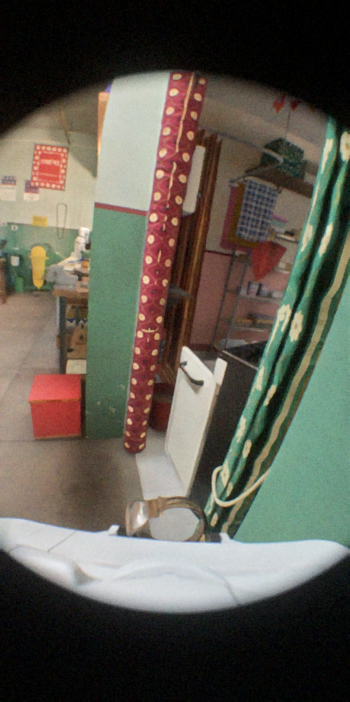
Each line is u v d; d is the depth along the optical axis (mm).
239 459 320
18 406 1581
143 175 981
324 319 239
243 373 779
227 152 2251
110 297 1149
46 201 4299
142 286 1054
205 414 951
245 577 89
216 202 2429
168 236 965
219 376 861
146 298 1049
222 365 844
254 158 2345
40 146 3858
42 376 1465
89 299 1124
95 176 4378
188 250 1704
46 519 941
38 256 4157
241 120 2148
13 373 1935
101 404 1369
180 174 888
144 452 1425
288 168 2167
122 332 1236
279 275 3002
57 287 1360
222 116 2090
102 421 1418
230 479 332
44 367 2118
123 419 1457
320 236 218
